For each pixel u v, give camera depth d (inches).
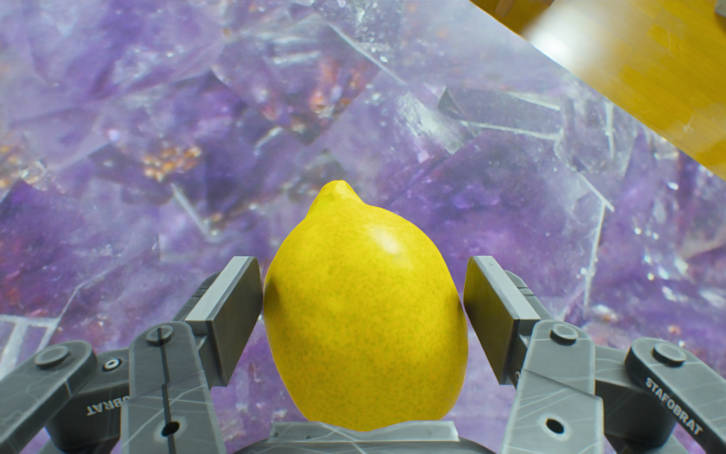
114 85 7.26
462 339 4.42
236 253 6.67
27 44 7.32
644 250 7.33
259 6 7.97
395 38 8.06
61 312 6.20
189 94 7.34
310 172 7.16
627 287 7.12
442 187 7.31
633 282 7.15
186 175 6.94
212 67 7.53
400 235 4.48
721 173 42.25
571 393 2.13
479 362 6.56
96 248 6.49
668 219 7.54
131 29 7.59
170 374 2.52
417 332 3.87
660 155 7.89
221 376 3.46
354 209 4.74
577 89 8.12
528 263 7.07
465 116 7.73
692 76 45.25
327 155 7.27
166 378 2.48
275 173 7.09
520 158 7.60
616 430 2.85
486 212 7.25
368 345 3.76
